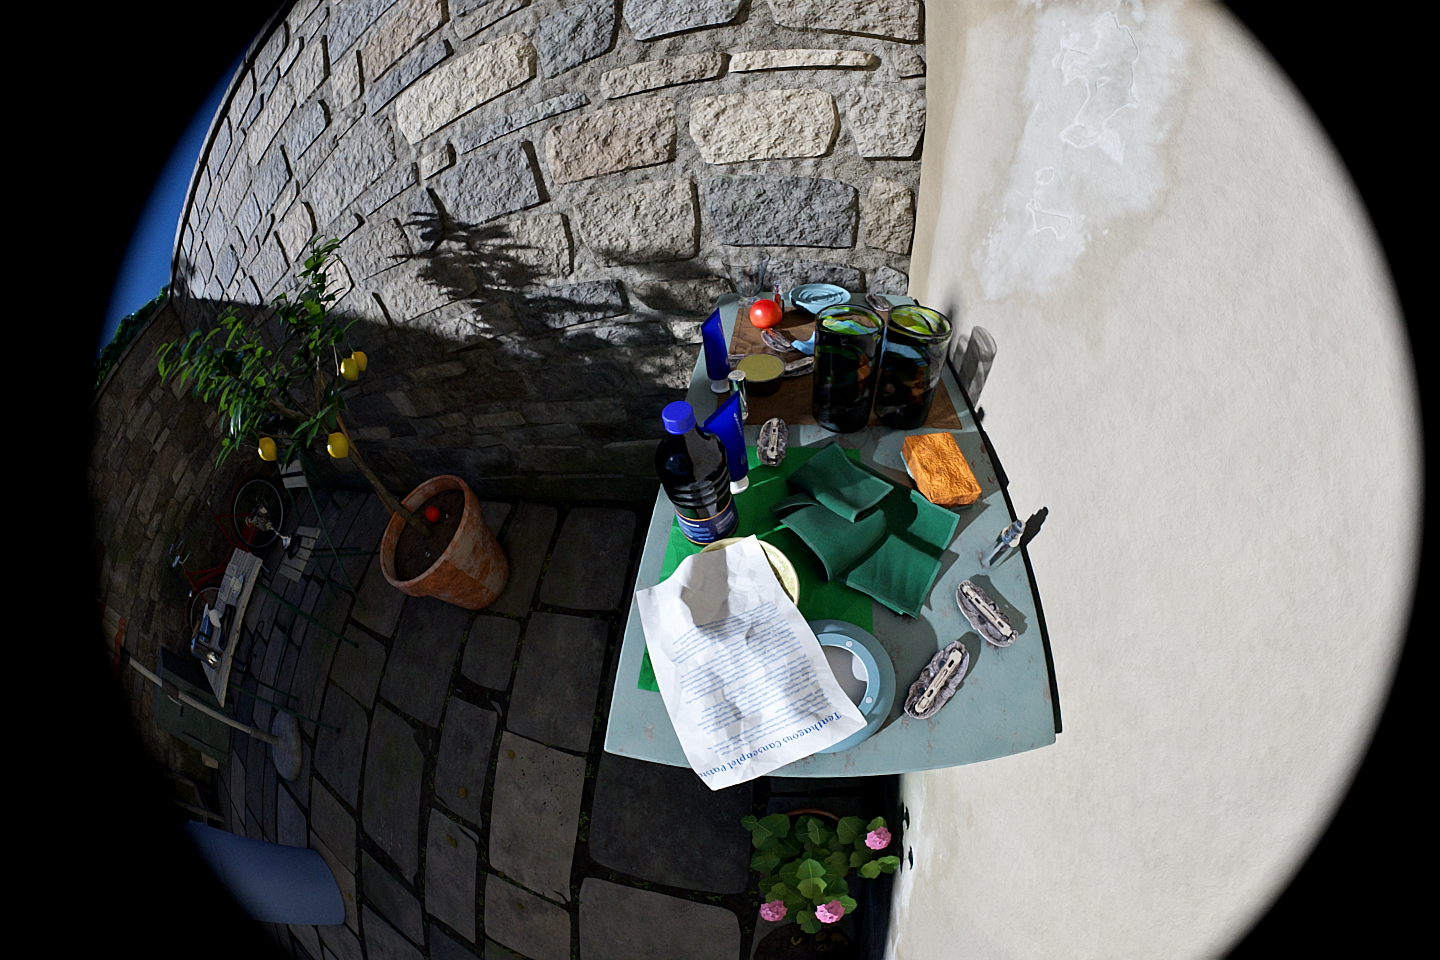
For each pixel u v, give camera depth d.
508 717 1.038
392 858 0.530
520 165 0.564
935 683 0.281
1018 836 0.234
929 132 0.481
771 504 0.424
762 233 0.726
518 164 0.562
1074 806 0.179
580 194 0.652
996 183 0.336
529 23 0.291
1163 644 0.150
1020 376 0.377
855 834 0.603
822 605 0.348
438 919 0.409
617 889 0.678
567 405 1.166
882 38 0.355
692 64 0.427
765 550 0.369
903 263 0.752
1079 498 0.277
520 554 1.472
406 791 0.764
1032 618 0.311
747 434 0.495
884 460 0.453
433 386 1.110
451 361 1.019
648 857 0.762
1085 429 0.266
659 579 0.376
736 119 0.528
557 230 0.712
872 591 0.343
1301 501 0.050
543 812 0.830
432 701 1.038
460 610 1.302
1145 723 0.143
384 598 1.324
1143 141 0.101
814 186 0.633
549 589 1.365
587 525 1.547
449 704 1.041
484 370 1.059
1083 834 0.150
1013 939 0.134
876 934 0.465
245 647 0.929
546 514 1.599
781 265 0.785
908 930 0.348
